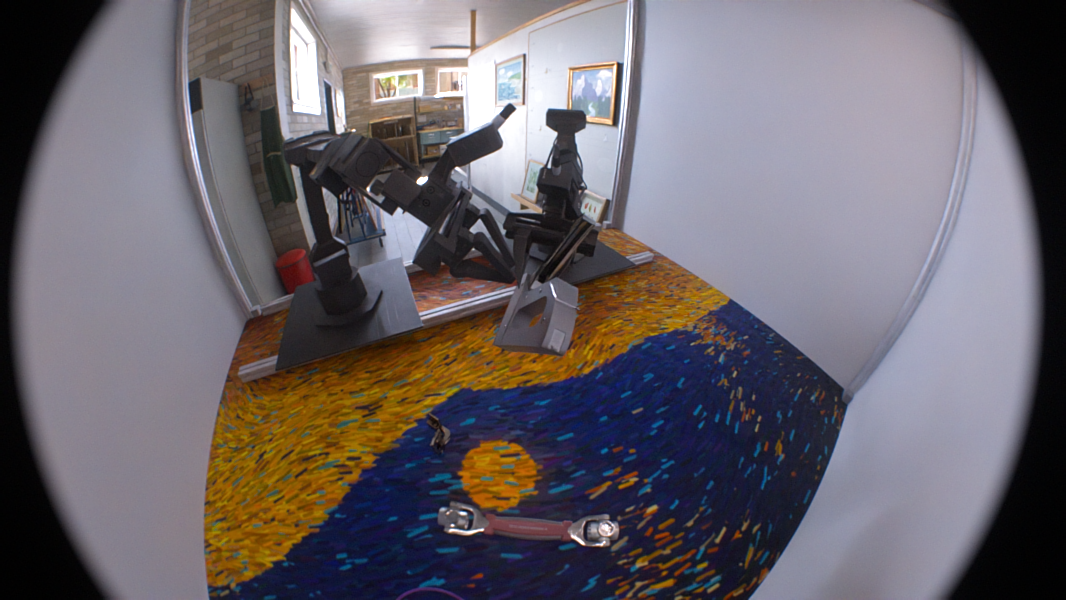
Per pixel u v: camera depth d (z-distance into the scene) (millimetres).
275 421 418
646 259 970
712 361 597
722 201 748
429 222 286
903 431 139
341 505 323
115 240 135
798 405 462
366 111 5206
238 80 887
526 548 308
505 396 530
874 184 306
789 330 634
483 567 282
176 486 172
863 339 410
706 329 691
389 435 443
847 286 443
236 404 421
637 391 539
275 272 1626
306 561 230
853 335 439
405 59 4819
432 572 267
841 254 445
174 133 264
